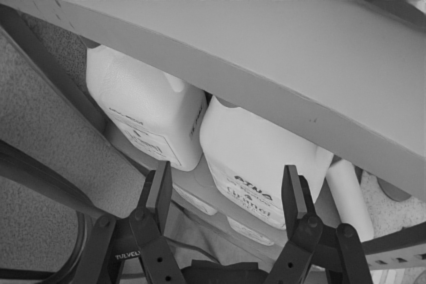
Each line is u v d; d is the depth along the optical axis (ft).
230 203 1.679
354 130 0.341
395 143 0.310
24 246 1.506
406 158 0.319
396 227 1.555
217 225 2.988
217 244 4.521
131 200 2.775
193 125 1.461
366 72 0.342
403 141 0.307
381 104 0.326
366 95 0.332
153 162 1.823
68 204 1.259
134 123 1.314
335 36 0.365
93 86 1.264
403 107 0.320
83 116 1.560
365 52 0.351
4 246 1.341
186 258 4.509
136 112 1.210
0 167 0.834
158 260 0.374
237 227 2.545
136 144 1.720
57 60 1.409
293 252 0.375
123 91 1.195
